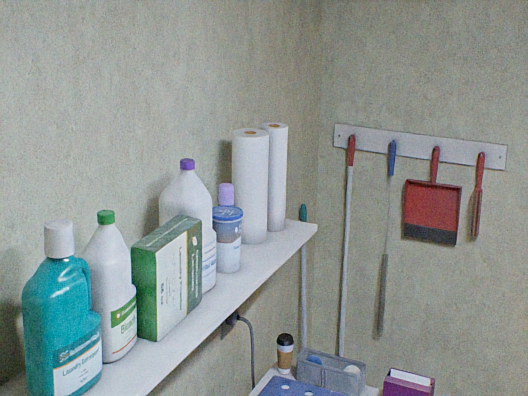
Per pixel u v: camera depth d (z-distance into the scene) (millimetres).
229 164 2729
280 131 2610
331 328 3758
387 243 3535
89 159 1972
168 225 2056
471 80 3219
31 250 1808
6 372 1779
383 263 3502
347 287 3672
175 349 1929
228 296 2212
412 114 3356
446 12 3203
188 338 1981
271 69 2971
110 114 2033
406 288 3543
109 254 1808
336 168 3564
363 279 3627
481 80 3201
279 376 2850
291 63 3152
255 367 3183
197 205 2134
